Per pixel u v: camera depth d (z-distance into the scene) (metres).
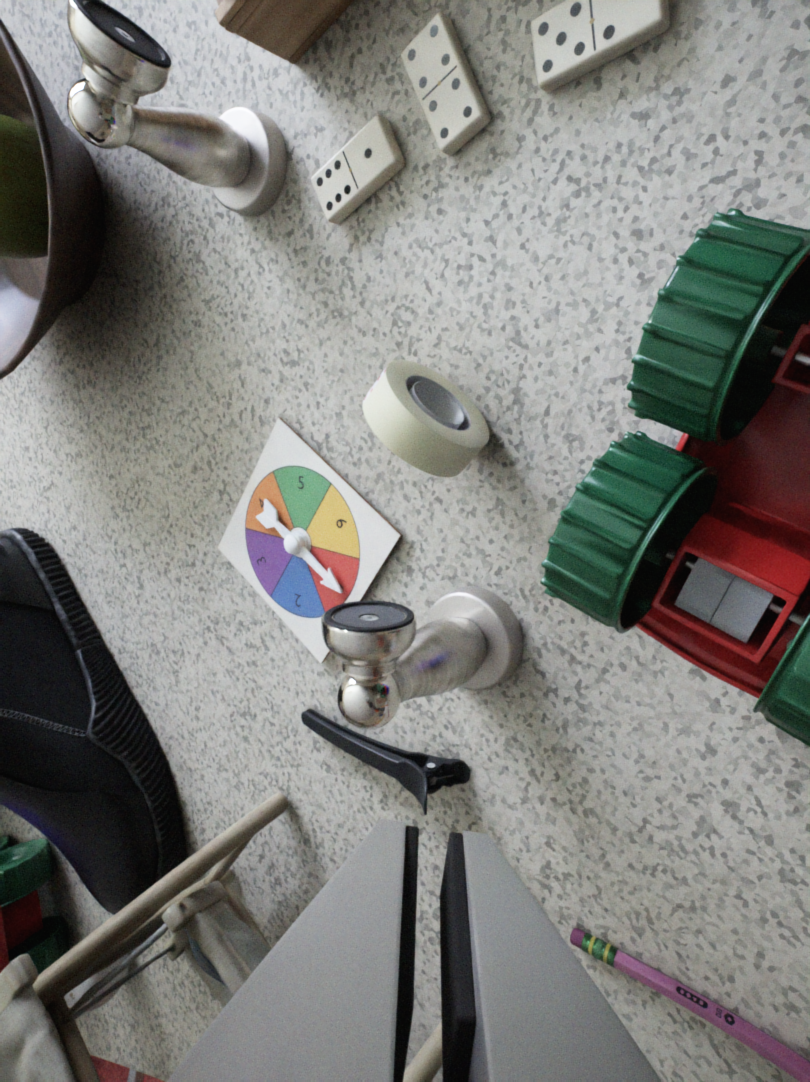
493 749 0.365
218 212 0.417
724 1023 0.312
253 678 0.463
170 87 0.422
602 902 0.343
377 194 0.354
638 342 0.294
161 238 0.447
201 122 0.353
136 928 0.397
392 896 0.091
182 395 0.460
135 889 0.503
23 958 0.336
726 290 0.182
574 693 0.335
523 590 0.341
